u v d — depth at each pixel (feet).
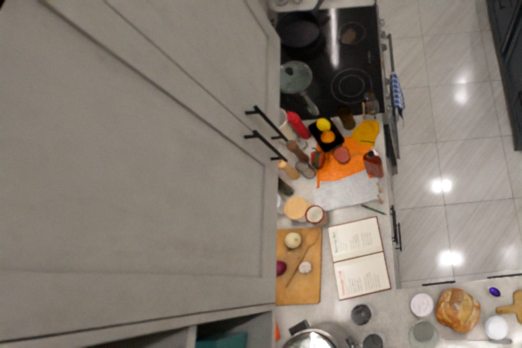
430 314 4.035
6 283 0.956
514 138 8.036
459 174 7.772
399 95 5.522
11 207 1.004
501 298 4.086
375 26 5.281
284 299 4.019
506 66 7.902
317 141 4.507
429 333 3.973
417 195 7.626
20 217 1.023
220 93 2.083
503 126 8.129
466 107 8.286
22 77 1.071
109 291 1.235
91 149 1.252
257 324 2.451
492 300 4.080
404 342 3.945
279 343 3.945
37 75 1.115
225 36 2.274
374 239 4.249
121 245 1.320
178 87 1.711
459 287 4.126
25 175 1.048
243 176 2.293
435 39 8.883
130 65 1.451
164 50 1.653
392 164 7.055
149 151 1.504
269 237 2.556
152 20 1.607
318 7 5.174
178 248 1.608
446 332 3.976
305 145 4.603
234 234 2.104
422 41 8.868
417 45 8.831
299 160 4.517
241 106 2.328
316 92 4.888
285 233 4.252
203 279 1.732
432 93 8.402
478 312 3.842
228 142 2.148
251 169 2.419
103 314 1.207
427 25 9.020
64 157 1.161
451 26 9.009
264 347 2.406
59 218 1.123
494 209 7.527
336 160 4.606
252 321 2.457
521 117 7.280
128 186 1.379
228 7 2.371
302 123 4.385
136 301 1.336
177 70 1.722
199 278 1.702
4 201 0.989
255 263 2.336
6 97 1.021
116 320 1.251
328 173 4.551
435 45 8.828
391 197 6.476
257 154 2.494
